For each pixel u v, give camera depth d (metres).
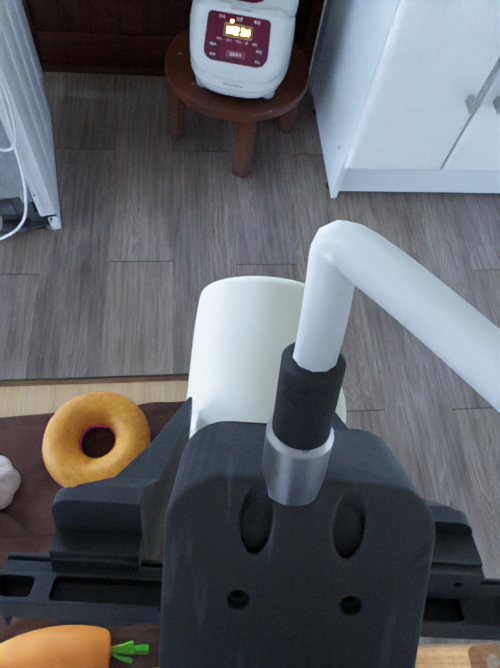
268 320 0.244
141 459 0.199
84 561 0.169
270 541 0.088
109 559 0.169
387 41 1.187
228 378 0.241
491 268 1.632
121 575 0.171
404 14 1.122
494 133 1.447
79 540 0.171
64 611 0.165
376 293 0.058
